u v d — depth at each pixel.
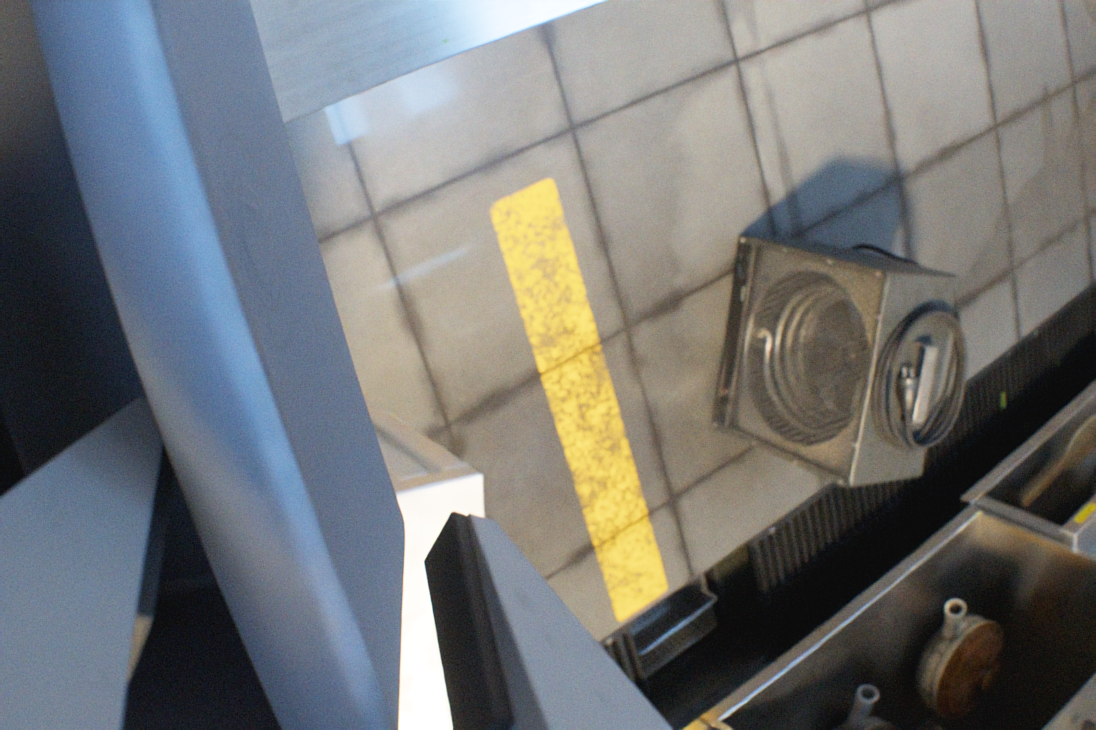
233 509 0.086
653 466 1.659
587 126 1.454
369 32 0.442
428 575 0.117
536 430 1.528
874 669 1.775
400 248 1.353
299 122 1.243
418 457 0.615
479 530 0.116
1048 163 2.047
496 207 1.411
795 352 1.544
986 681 1.767
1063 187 2.096
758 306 1.629
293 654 0.090
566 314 1.508
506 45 1.361
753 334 1.652
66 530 0.078
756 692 1.617
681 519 1.717
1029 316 2.122
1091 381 2.337
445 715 0.610
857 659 1.739
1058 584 1.724
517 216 1.430
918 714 1.899
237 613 0.098
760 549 1.860
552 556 1.597
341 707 0.090
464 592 0.106
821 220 1.728
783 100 1.627
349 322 1.340
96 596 0.073
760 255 1.612
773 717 1.657
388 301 1.361
